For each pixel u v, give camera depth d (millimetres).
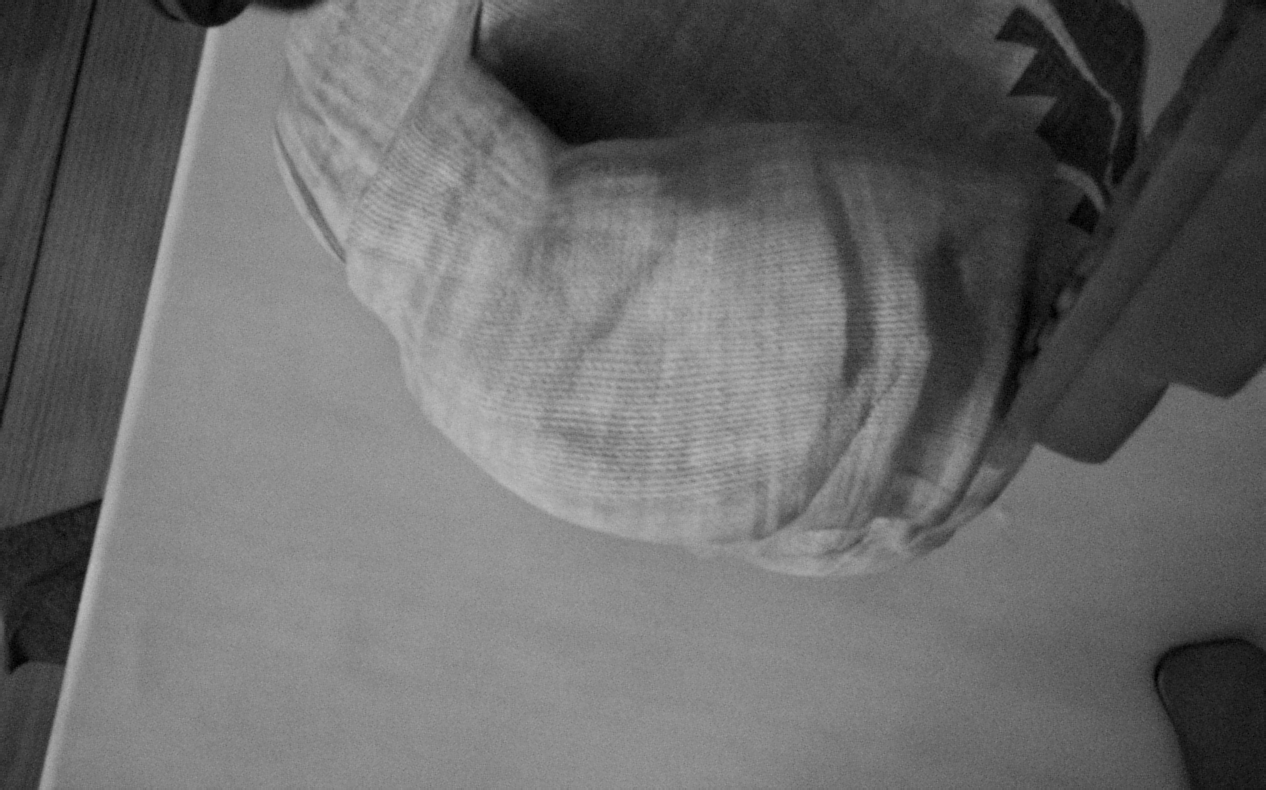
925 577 208
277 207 203
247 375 202
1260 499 211
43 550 918
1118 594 209
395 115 145
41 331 929
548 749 203
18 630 852
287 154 174
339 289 203
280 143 175
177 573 201
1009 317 135
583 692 204
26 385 927
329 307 203
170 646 200
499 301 132
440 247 128
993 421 137
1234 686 205
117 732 199
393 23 144
